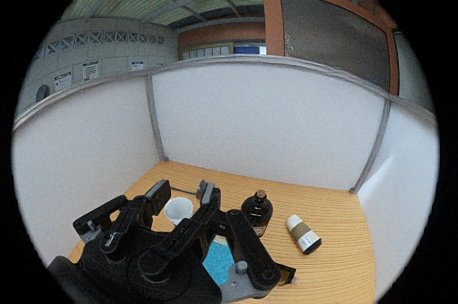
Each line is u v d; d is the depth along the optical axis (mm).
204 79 571
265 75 485
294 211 527
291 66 431
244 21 1497
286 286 250
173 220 335
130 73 498
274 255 365
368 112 365
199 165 831
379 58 238
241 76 518
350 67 378
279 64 443
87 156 382
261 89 520
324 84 412
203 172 792
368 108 357
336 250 310
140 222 74
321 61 439
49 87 314
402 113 181
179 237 57
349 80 345
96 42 659
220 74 539
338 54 377
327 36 352
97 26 511
